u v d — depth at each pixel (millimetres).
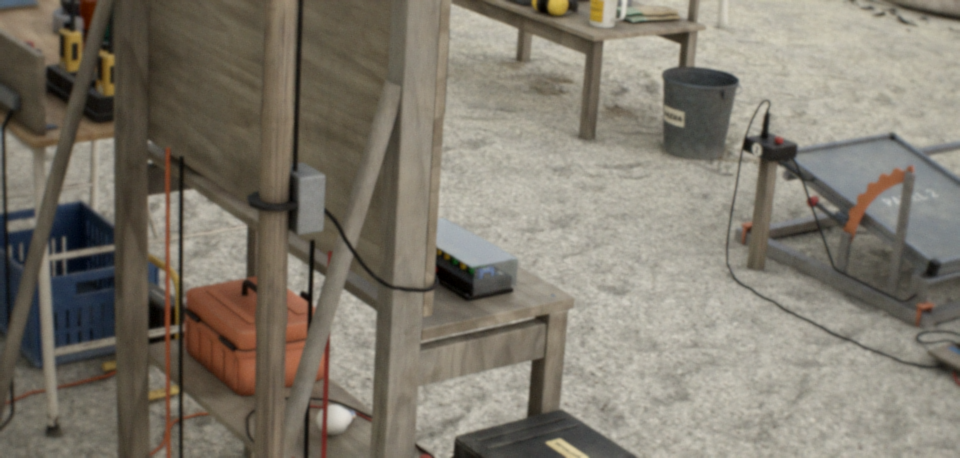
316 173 2274
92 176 4909
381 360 2678
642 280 5048
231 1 3039
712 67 7510
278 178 2244
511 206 5590
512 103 6742
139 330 3546
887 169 5357
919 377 4512
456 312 2748
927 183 5326
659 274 5103
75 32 3798
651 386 4359
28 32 4350
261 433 2371
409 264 2620
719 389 4367
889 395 4393
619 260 5191
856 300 5006
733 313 4853
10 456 3772
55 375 3839
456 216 5465
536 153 6147
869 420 4245
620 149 6262
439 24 2512
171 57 3276
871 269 5261
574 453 2700
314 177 2264
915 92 7369
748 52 7825
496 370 4390
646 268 5143
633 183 5899
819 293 5042
